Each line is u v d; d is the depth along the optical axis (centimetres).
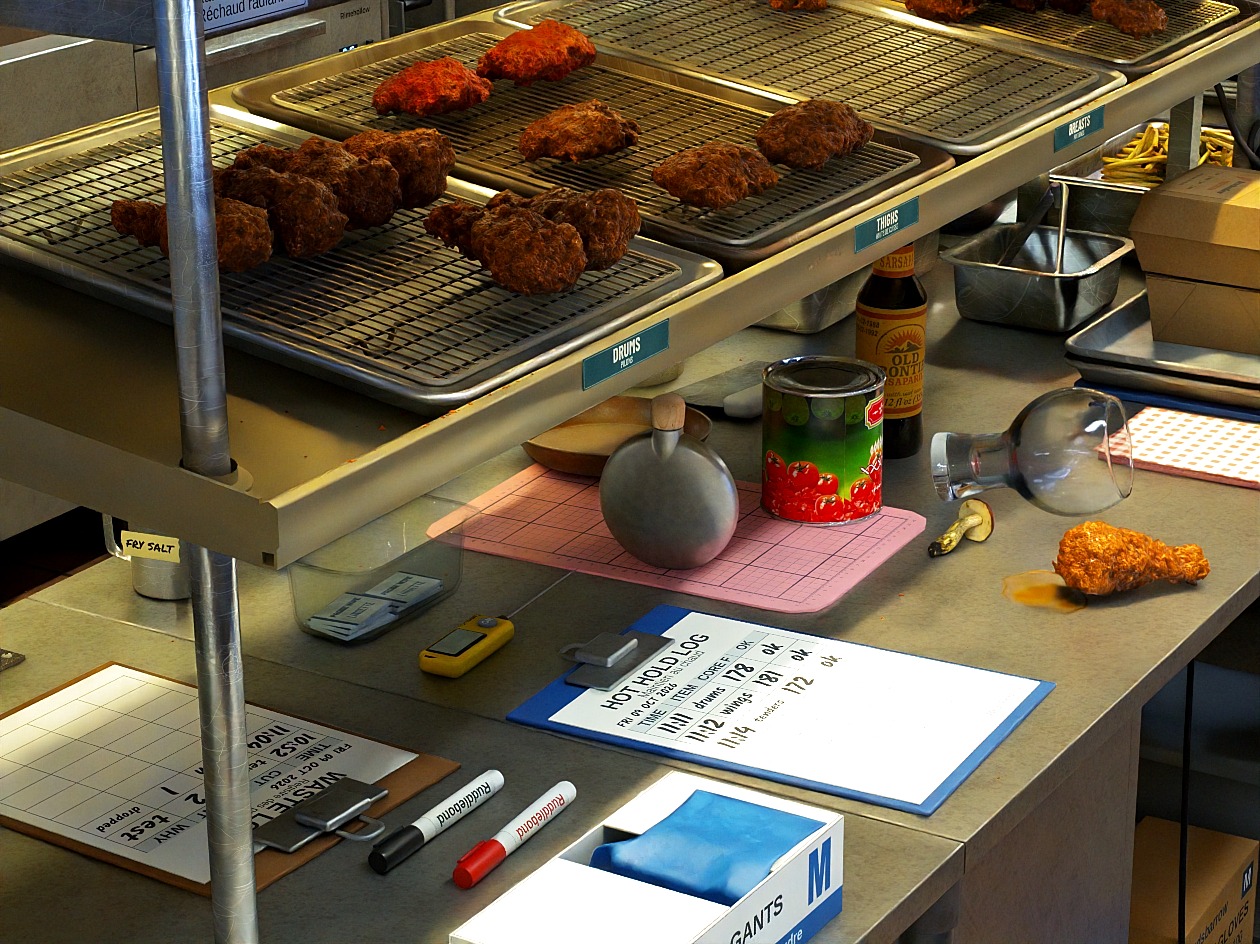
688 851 166.1
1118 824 265.9
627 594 219.9
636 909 159.5
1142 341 271.8
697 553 222.0
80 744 194.3
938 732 194.8
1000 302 283.6
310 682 204.9
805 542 229.1
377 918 172.1
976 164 213.1
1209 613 215.2
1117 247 290.7
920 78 240.5
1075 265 293.9
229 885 160.6
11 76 447.7
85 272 173.0
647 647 208.0
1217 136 313.0
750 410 257.0
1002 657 207.9
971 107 227.7
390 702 201.5
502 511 236.4
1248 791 332.1
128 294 171.4
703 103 224.1
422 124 208.0
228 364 168.7
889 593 219.5
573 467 242.3
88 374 165.1
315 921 171.8
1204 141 314.0
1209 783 334.6
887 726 195.8
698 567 224.2
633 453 221.3
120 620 216.0
